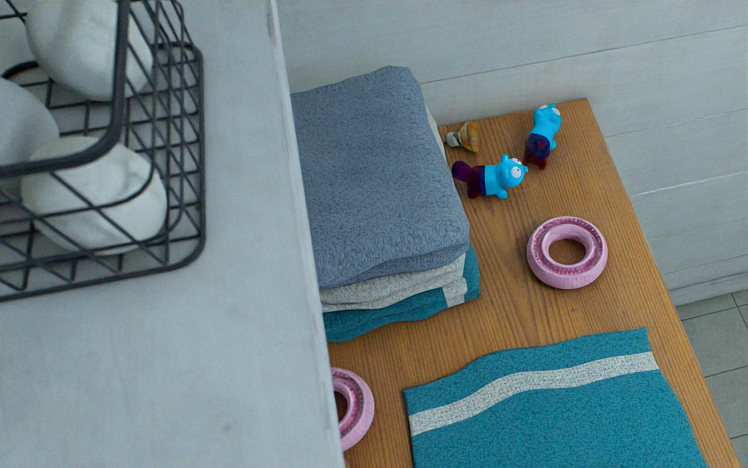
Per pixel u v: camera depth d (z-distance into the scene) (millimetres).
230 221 409
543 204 988
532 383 852
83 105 448
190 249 399
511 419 830
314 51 873
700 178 1405
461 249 778
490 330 890
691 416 843
